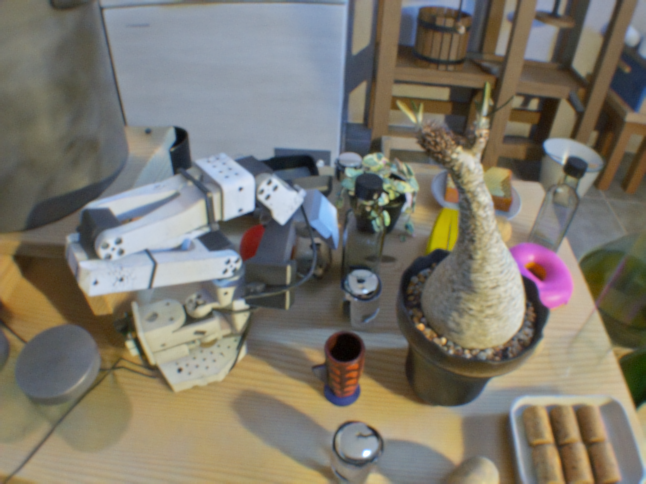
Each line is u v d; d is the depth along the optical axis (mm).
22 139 333
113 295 436
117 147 435
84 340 359
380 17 2038
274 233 424
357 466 359
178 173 377
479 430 425
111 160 427
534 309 387
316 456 404
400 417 435
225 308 457
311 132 1847
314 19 1529
